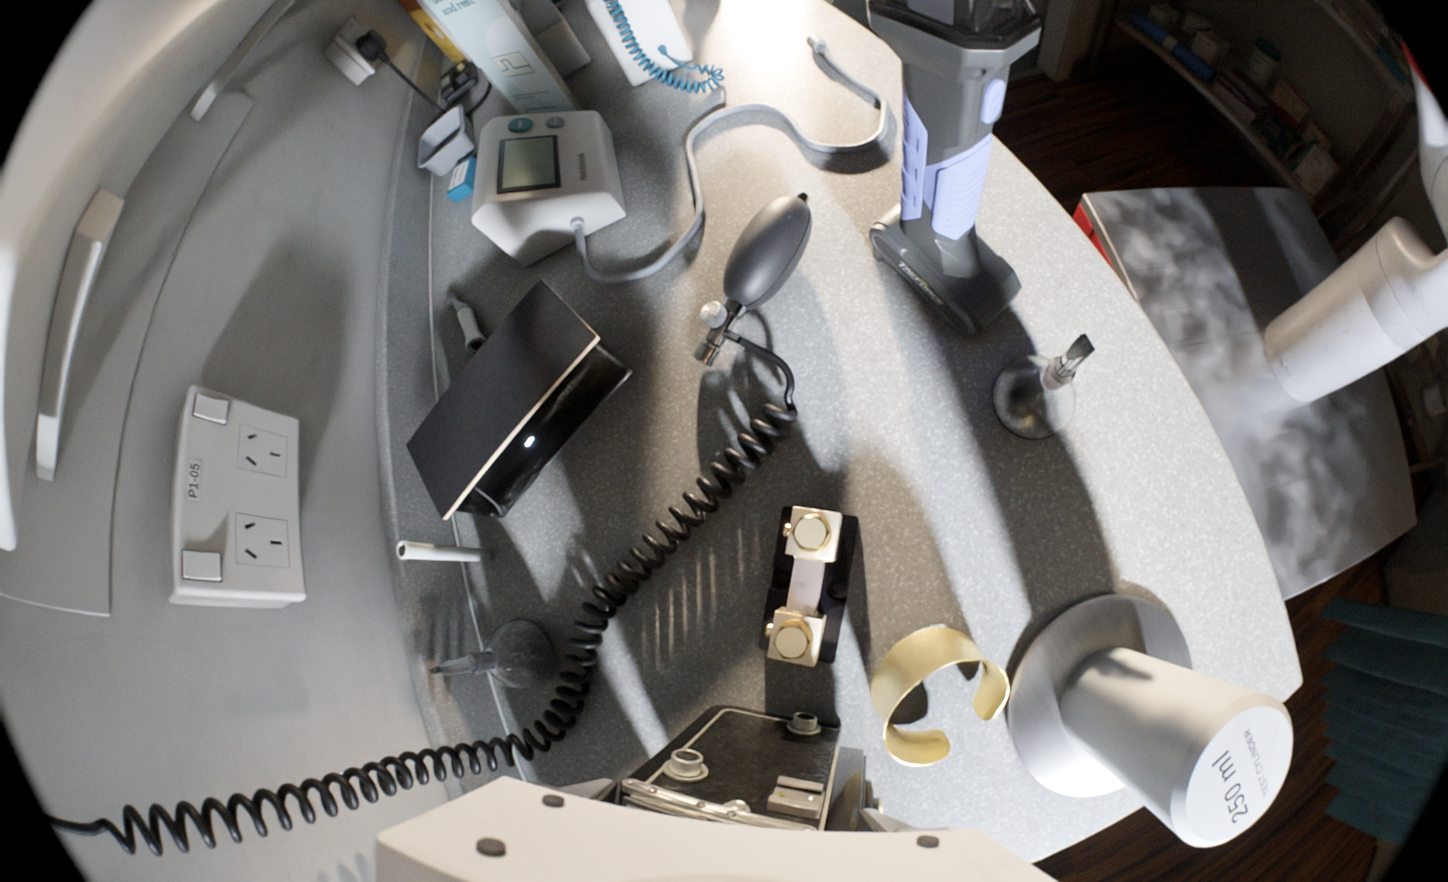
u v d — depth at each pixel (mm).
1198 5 753
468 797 84
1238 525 191
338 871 137
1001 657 222
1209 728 93
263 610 180
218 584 142
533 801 92
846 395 281
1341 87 398
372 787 161
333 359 298
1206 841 79
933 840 87
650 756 261
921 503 255
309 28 313
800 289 307
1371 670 337
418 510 314
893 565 251
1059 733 196
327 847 141
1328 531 229
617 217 364
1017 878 64
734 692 258
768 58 379
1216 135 1010
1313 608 672
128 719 79
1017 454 245
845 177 320
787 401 274
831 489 271
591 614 270
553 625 300
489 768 236
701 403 307
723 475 268
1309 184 605
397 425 325
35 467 64
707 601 275
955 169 178
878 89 334
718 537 283
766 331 306
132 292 134
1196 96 1043
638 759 262
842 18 371
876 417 273
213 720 124
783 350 300
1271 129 638
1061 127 1197
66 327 51
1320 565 227
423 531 310
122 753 67
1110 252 359
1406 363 451
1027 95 1259
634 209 369
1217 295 310
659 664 274
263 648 170
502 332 293
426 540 309
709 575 279
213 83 163
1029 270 265
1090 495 227
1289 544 245
